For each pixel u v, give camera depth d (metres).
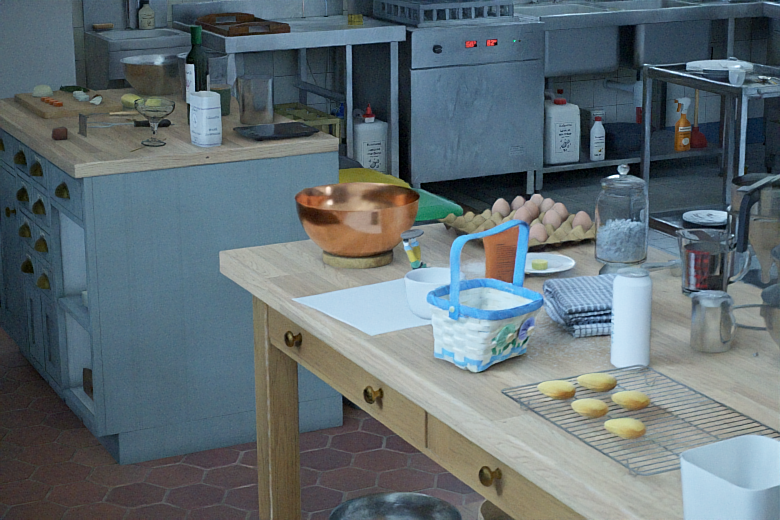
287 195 4.737
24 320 5.322
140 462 4.726
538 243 3.478
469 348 2.713
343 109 7.774
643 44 8.059
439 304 2.725
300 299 3.158
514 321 2.729
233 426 4.836
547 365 2.773
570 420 2.519
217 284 4.704
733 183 2.992
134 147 4.644
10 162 5.222
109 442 4.777
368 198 3.535
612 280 3.020
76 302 4.852
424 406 2.704
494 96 7.604
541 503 2.504
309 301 3.144
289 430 3.554
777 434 2.455
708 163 8.763
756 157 8.912
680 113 9.007
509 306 2.848
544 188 8.192
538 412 2.493
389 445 4.845
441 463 2.809
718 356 2.813
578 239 3.522
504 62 7.596
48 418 5.078
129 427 4.685
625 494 2.241
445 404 2.633
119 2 7.416
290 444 3.564
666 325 2.987
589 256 3.460
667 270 3.349
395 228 3.331
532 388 2.602
